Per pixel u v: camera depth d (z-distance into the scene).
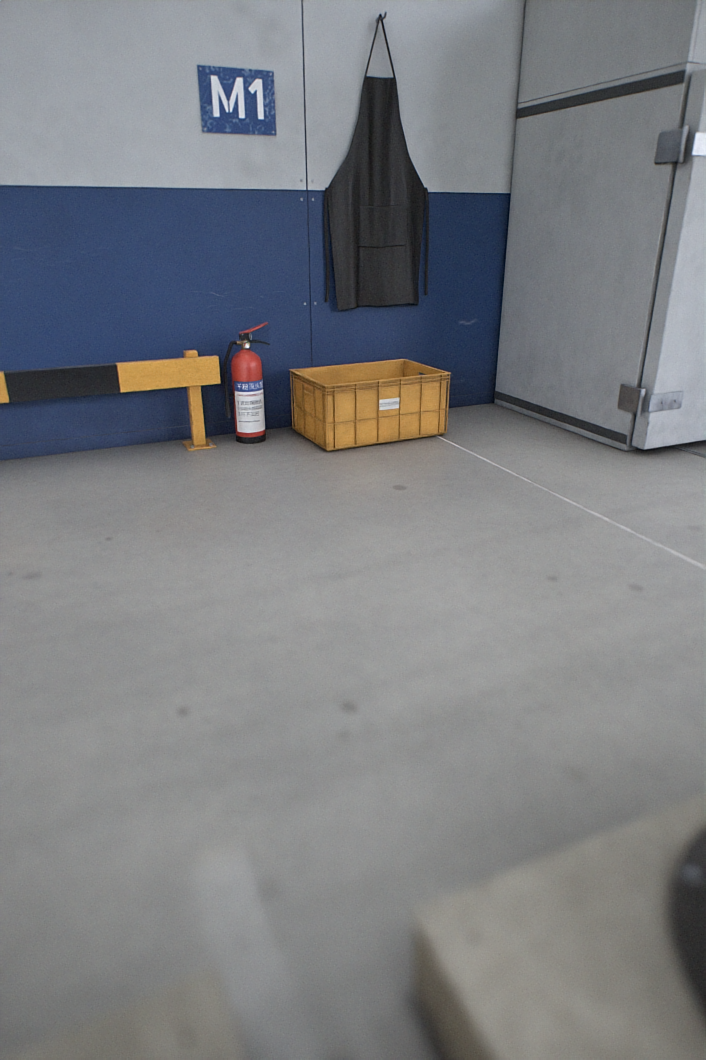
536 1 2.947
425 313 3.367
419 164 3.089
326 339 3.212
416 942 0.825
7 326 2.671
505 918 0.800
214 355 3.031
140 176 2.668
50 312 2.713
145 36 2.513
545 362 3.278
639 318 2.731
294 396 3.135
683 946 0.756
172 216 2.764
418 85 2.963
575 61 2.808
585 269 2.948
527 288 3.307
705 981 0.721
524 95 3.108
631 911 0.808
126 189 2.665
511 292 3.421
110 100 2.541
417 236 3.197
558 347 3.180
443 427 3.137
